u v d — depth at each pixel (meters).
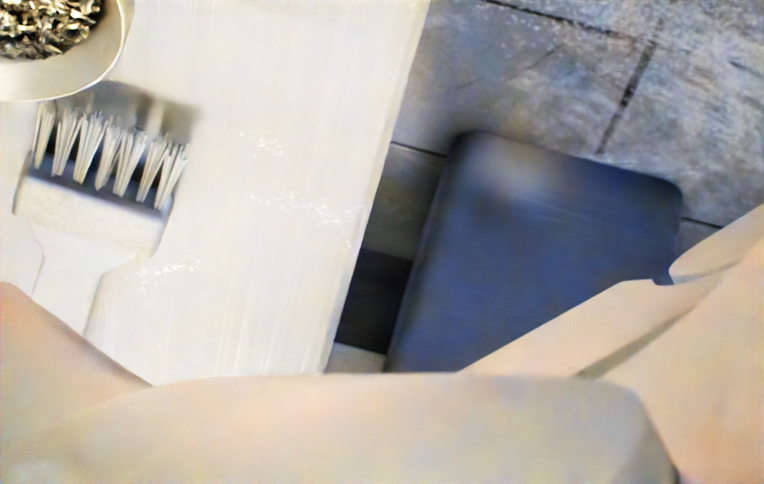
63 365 0.134
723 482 0.070
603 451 0.068
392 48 0.535
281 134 0.588
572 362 0.137
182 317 0.720
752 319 0.085
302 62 0.551
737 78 1.845
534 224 1.969
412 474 0.066
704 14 1.769
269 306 0.696
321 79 0.557
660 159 1.998
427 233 1.973
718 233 0.155
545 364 0.141
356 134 0.579
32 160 0.625
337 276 0.663
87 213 0.632
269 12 0.533
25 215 0.643
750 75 1.836
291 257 0.658
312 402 0.078
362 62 0.544
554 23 1.830
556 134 1.998
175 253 0.675
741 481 0.069
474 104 1.982
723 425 0.076
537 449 0.068
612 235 1.977
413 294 1.923
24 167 0.624
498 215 1.968
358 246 0.645
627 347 0.134
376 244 2.293
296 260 0.659
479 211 1.967
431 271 1.926
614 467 0.067
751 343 0.082
